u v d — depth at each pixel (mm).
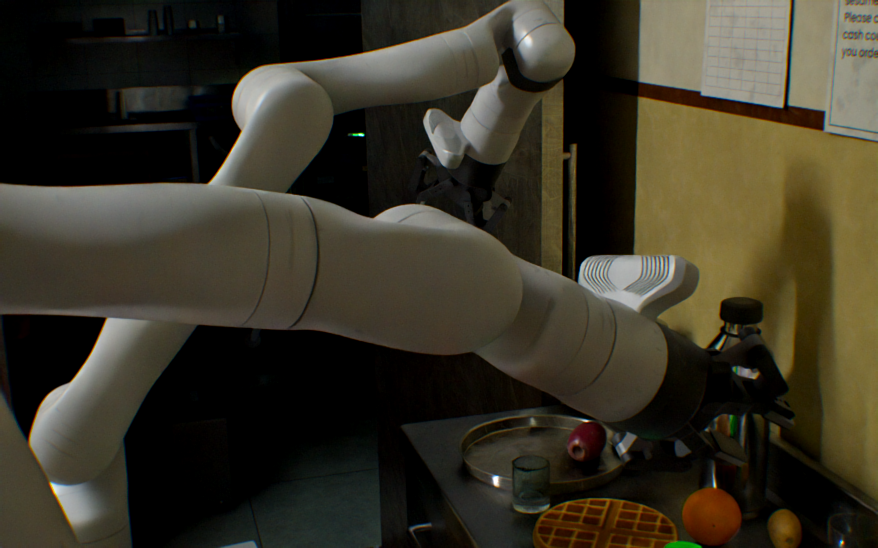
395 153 2449
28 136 5799
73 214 499
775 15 1410
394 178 2475
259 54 6719
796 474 1415
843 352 1343
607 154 1961
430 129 1346
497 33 1250
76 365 4676
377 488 3452
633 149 1857
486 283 566
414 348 572
